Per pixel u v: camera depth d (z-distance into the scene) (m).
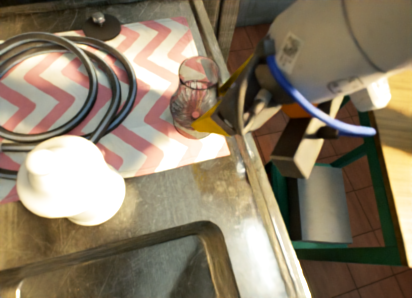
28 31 0.421
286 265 0.294
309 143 0.207
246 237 0.314
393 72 0.134
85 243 0.297
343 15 0.124
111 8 0.458
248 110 0.201
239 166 0.352
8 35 0.414
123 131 0.358
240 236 0.314
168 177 0.337
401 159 0.446
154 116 0.372
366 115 0.506
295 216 0.920
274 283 0.295
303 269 1.044
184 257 0.554
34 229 0.298
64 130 0.340
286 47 0.155
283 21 0.158
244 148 0.353
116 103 0.352
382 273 1.060
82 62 0.383
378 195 0.453
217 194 0.333
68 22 0.436
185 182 0.336
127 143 0.352
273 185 1.043
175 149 0.354
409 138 0.466
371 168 0.478
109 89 0.385
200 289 0.531
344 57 0.133
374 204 1.184
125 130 0.359
